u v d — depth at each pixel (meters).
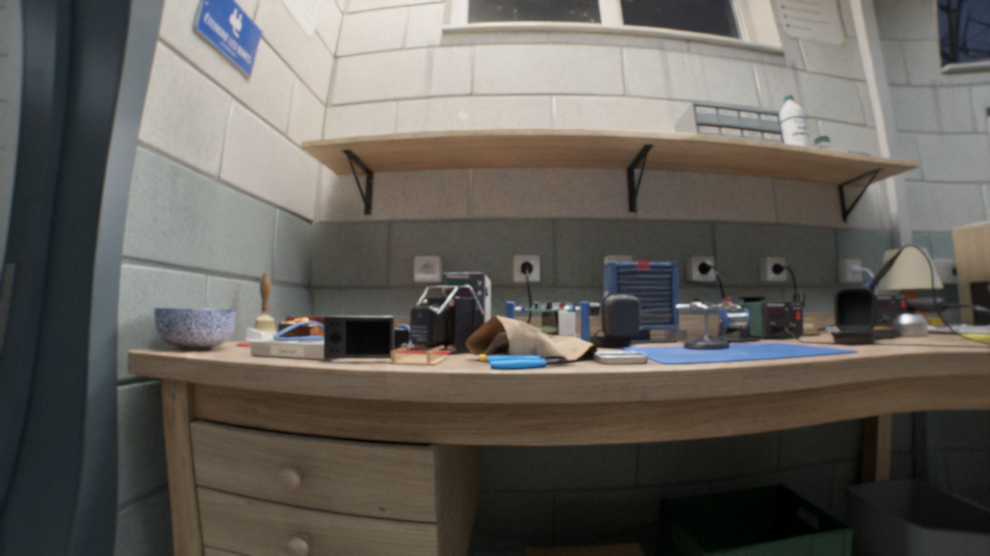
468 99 1.238
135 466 0.511
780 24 1.242
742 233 1.185
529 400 0.480
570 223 1.200
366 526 0.500
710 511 1.003
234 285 0.829
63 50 0.478
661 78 1.230
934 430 1.056
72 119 0.475
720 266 1.179
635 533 1.125
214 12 0.649
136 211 0.533
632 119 1.221
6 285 0.456
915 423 1.094
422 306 0.670
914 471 1.105
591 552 0.924
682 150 1.037
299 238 1.134
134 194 0.527
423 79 1.248
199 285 0.708
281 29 0.912
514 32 1.255
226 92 0.744
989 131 1.189
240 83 0.785
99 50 0.483
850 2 1.245
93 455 0.446
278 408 0.534
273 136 0.958
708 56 1.237
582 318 0.702
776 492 1.000
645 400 0.477
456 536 0.646
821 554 0.706
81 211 0.463
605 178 1.208
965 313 1.055
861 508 0.797
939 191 1.178
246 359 0.514
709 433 0.517
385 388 0.485
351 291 1.202
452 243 1.205
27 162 0.471
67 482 0.433
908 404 0.509
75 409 0.440
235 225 0.826
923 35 1.227
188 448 0.514
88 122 0.474
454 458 0.661
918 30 1.229
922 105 1.206
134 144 0.511
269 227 0.971
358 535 0.499
